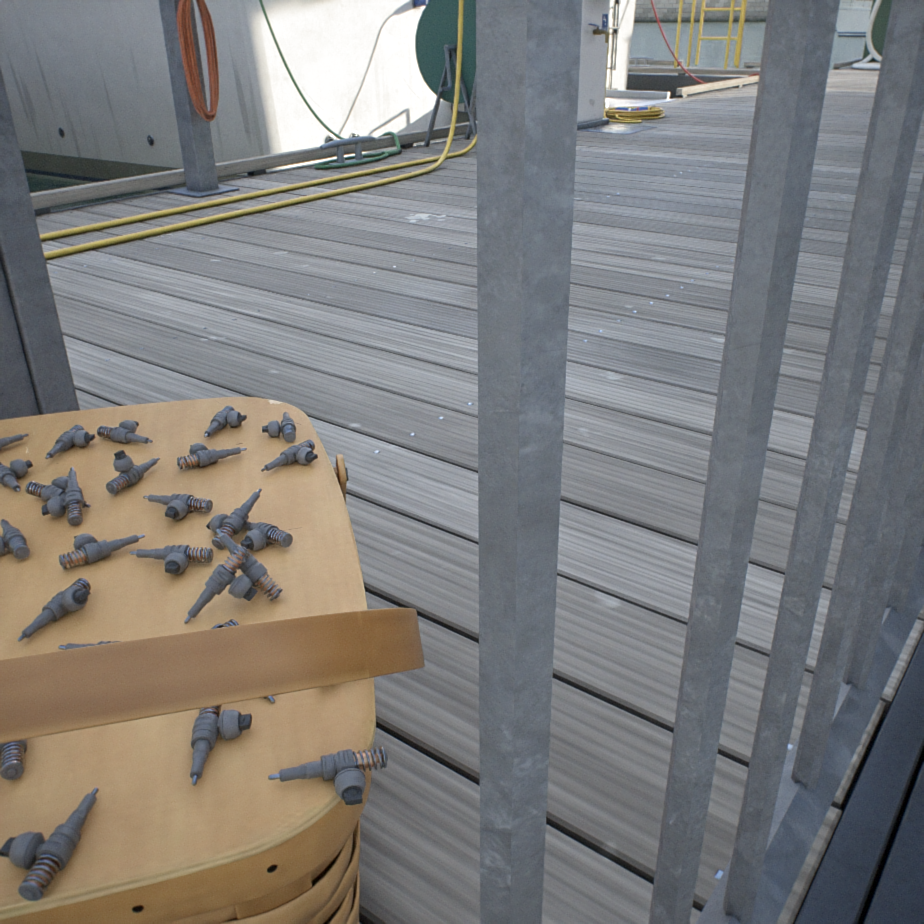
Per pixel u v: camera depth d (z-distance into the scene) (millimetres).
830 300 1868
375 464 1212
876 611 603
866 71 8587
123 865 338
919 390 532
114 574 514
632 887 622
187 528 560
